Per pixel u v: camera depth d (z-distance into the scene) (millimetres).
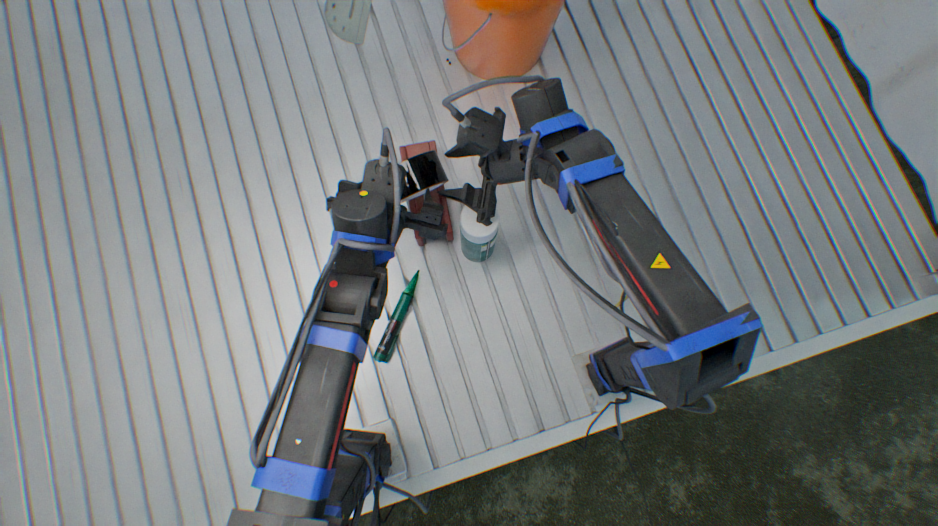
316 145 980
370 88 1017
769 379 1712
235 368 905
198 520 844
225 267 932
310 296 920
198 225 949
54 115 997
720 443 1672
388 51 1020
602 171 526
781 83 1000
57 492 862
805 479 1647
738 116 985
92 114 997
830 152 968
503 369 891
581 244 935
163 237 944
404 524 1629
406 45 1036
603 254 477
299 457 456
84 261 936
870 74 988
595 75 1019
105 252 939
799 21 1028
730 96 994
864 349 1730
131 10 1044
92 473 861
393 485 856
